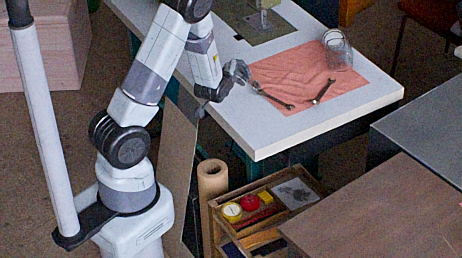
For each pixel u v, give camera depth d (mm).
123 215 1998
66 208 1865
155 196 2047
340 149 3350
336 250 1929
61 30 3512
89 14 4241
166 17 1803
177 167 2734
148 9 2799
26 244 3008
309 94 2395
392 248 1926
